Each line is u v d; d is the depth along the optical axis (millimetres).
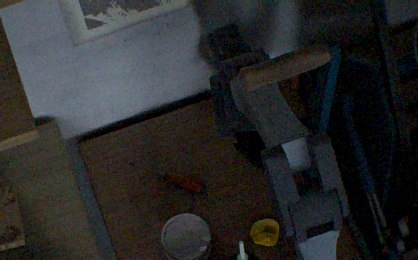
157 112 2059
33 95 1881
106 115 2010
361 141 1689
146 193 1960
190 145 1995
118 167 1988
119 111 2013
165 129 2014
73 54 1820
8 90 1498
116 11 1754
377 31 1459
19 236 1808
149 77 1951
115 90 1951
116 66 1890
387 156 1597
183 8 1802
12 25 1705
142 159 1991
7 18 1687
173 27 1848
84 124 2012
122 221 1940
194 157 1983
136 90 1973
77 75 1874
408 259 1862
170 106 2056
